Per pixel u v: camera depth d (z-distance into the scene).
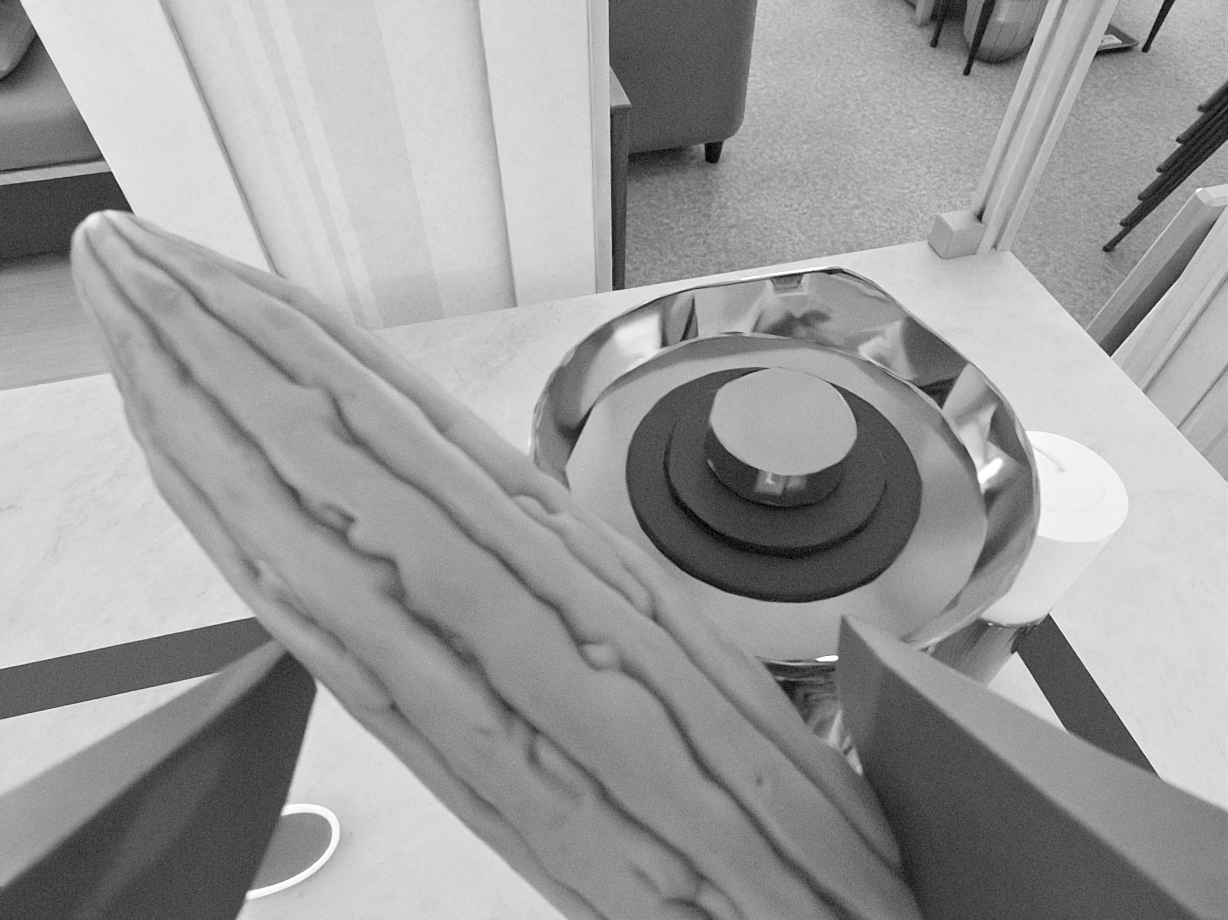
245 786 0.087
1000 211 0.621
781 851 0.085
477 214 0.621
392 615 0.079
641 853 0.080
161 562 0.465
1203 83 2.750
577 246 0.649
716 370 0.208
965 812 0.078
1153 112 2.622
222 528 0.086
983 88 2.727
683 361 0.210
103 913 0.066
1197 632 0.436
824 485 0.168
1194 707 0.409
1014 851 0.071
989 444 0.184
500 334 0.591
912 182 2.356
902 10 3.138
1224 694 0.414
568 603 0.083
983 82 2.755
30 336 1.926
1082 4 0.505
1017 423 0.178
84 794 0.067
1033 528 0.160
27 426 0.533
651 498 0.179
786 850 0.084
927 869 0.086
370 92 0.533
